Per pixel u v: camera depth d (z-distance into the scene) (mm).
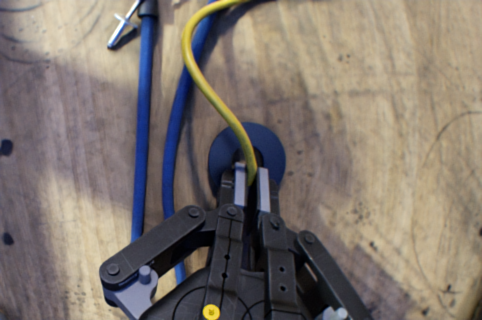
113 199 213
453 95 114
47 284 256
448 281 166
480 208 135
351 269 189
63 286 253
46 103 194
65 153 206
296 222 187
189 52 133
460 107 115
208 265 138
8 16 171
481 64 91
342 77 141
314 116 157
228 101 168
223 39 152
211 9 135
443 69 109
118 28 156
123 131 191
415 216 159
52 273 251
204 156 186
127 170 202
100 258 234
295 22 135
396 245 172
